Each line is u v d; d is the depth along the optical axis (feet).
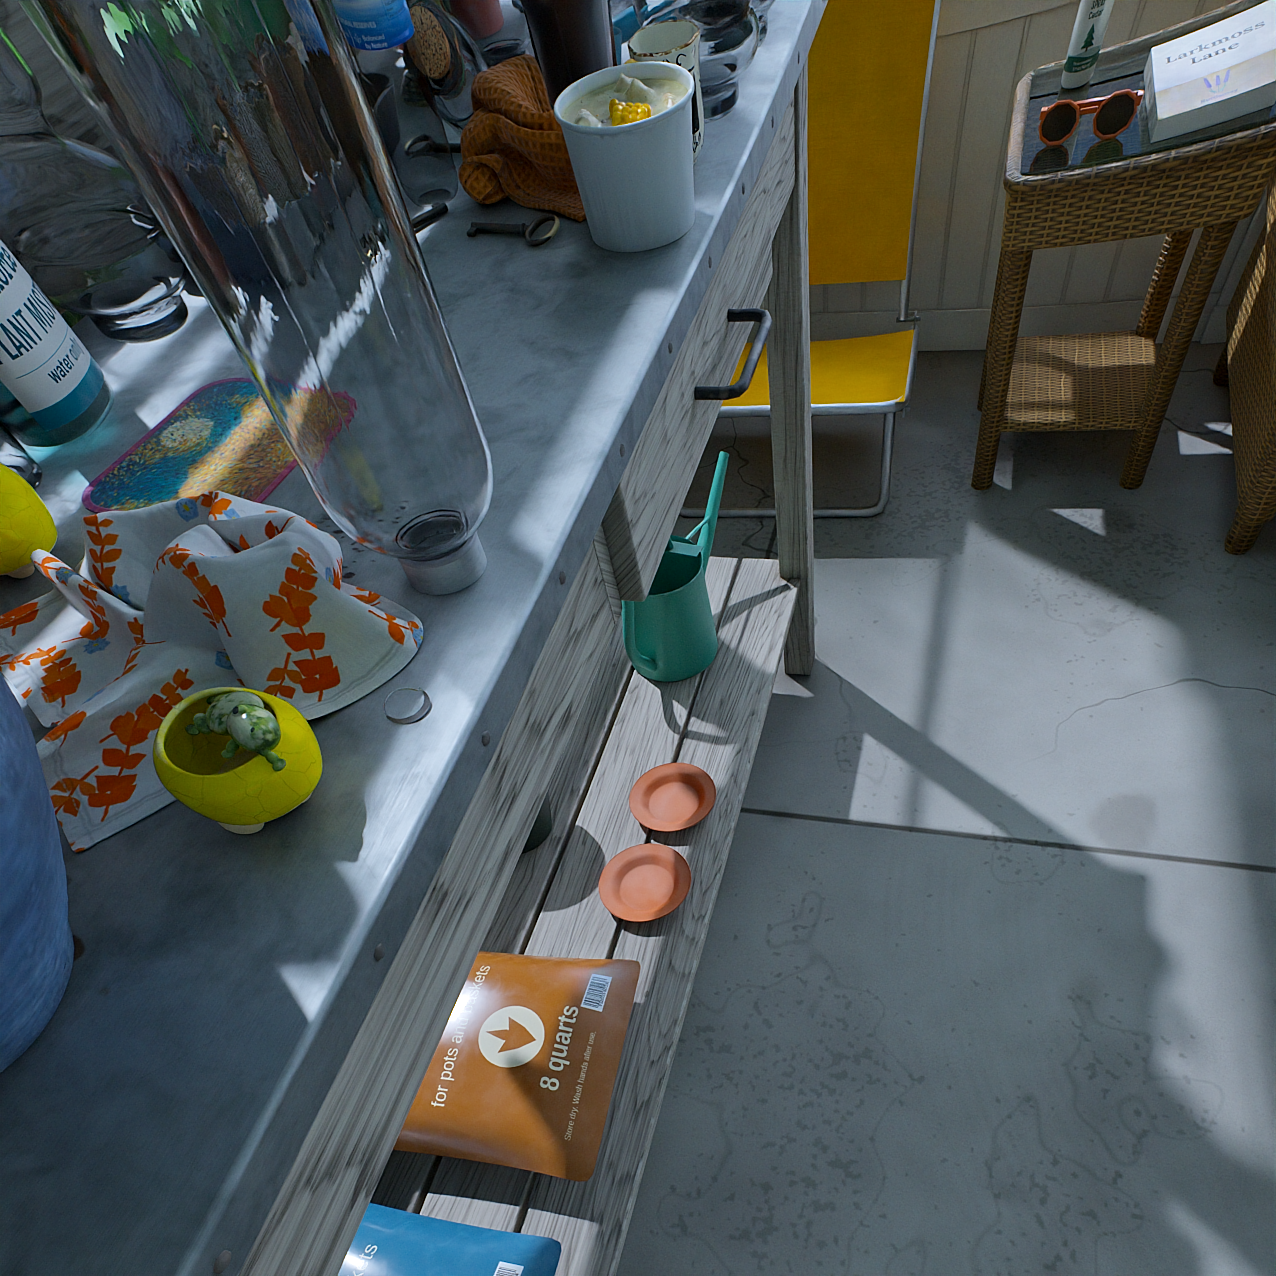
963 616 5.559
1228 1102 3.740
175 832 1.317
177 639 1.508
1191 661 5.113
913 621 5.592
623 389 1.867
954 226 6.614
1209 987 4.025
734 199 2.384
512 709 1.497
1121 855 4.460
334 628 1.424
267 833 1.295
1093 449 6.316
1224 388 6.489
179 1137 1.045
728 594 4.920
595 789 4.197
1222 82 4.674
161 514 1.603
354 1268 2.770
